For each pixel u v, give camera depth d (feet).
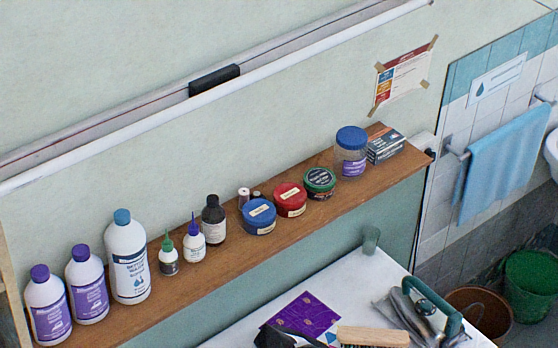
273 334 7.753
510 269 11.676
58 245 6.046
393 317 8.210
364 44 7.097
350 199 7.101
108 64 5.448
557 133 10.345
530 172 9.986
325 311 8.233
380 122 7.859
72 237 6.094
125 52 5.485
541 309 11.310
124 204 6.260
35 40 4.996
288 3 6.227
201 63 5.984
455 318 7.657
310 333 8.037
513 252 11.937
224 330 8.035
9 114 5.162
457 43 8.033
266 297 8.293
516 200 10.982
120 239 5.808
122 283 6.053
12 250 5.786
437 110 8.473
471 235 10.661
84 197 5.955
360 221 8.681
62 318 5.827
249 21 6.066
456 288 10.763
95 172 5.892
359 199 7.105
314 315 8.194
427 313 7.936
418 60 7.747
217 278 6.427
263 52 6.238
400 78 7.716
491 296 10.785
